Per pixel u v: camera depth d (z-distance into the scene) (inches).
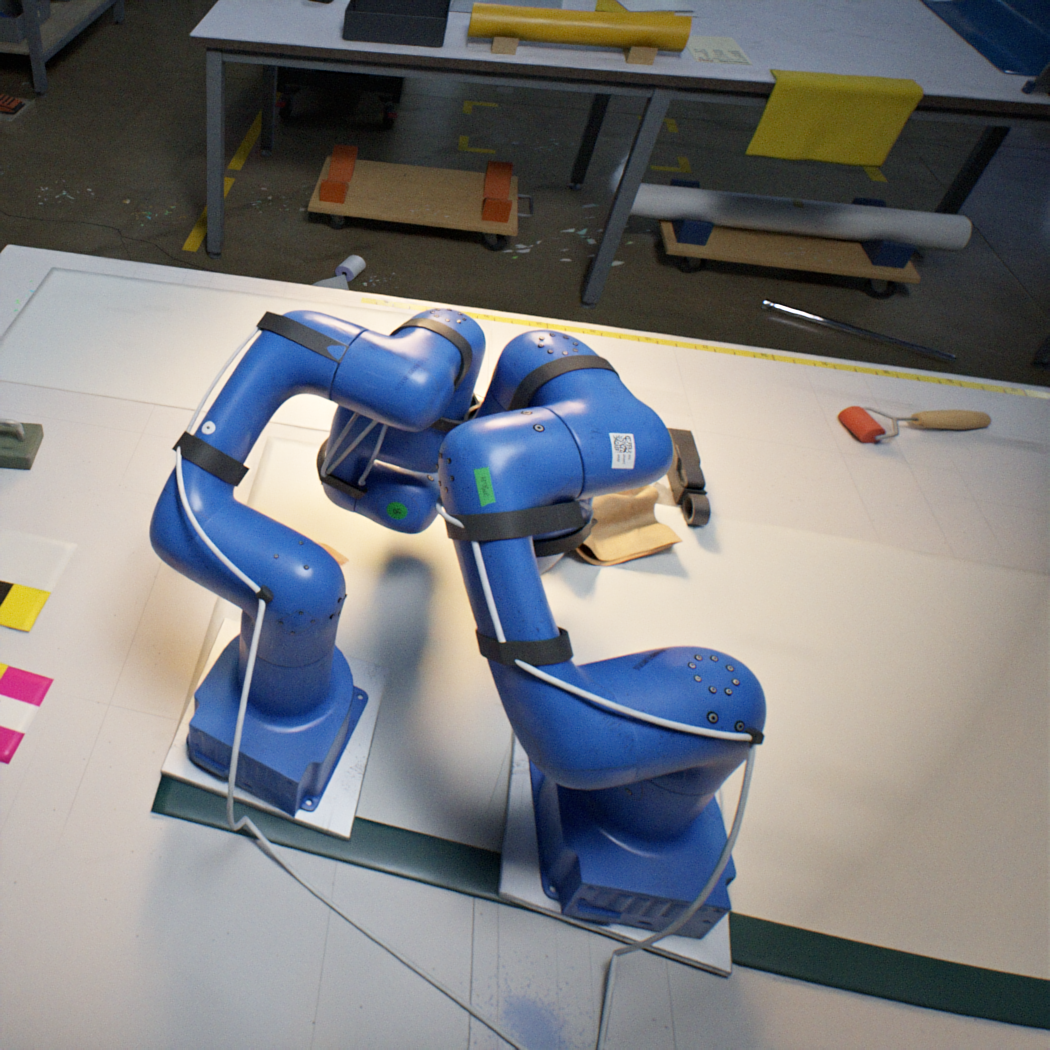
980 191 135.19
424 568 41.41
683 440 45.90
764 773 34.18
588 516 33.05
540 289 114.09
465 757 34.51
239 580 28.78
